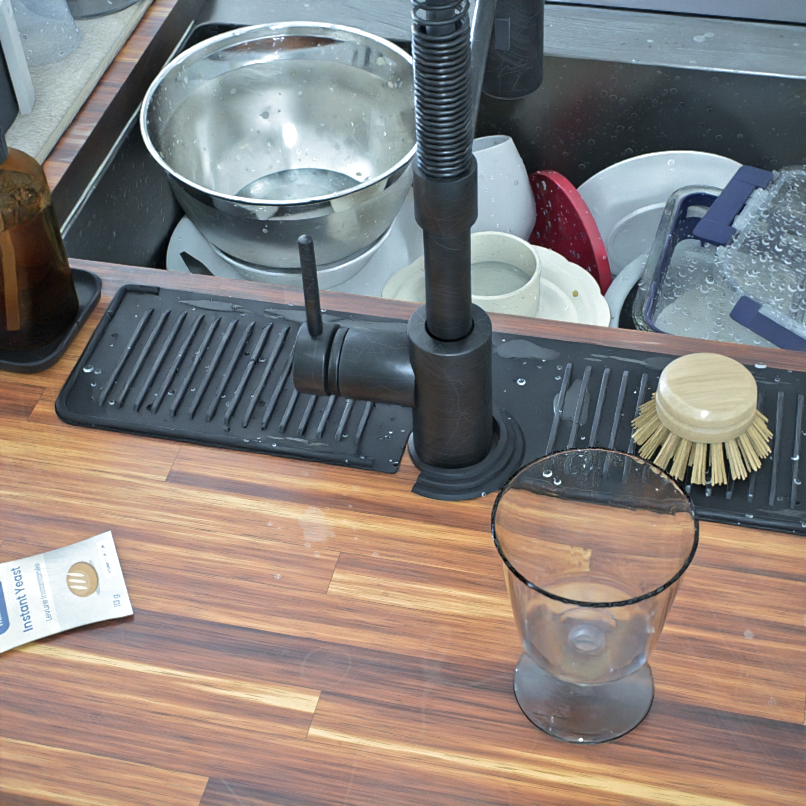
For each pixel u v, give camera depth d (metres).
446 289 0.858
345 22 1.418
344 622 0.877
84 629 0.882
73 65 1.301
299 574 0.904
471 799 0.793
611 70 1.361
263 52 1.386
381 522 0.930
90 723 0.836
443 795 0.795
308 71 1.401
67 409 1.004
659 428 0.941
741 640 0.857
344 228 1.266
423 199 0.813
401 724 0.827
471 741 0.817
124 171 1.307
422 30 0.763
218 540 0.925
